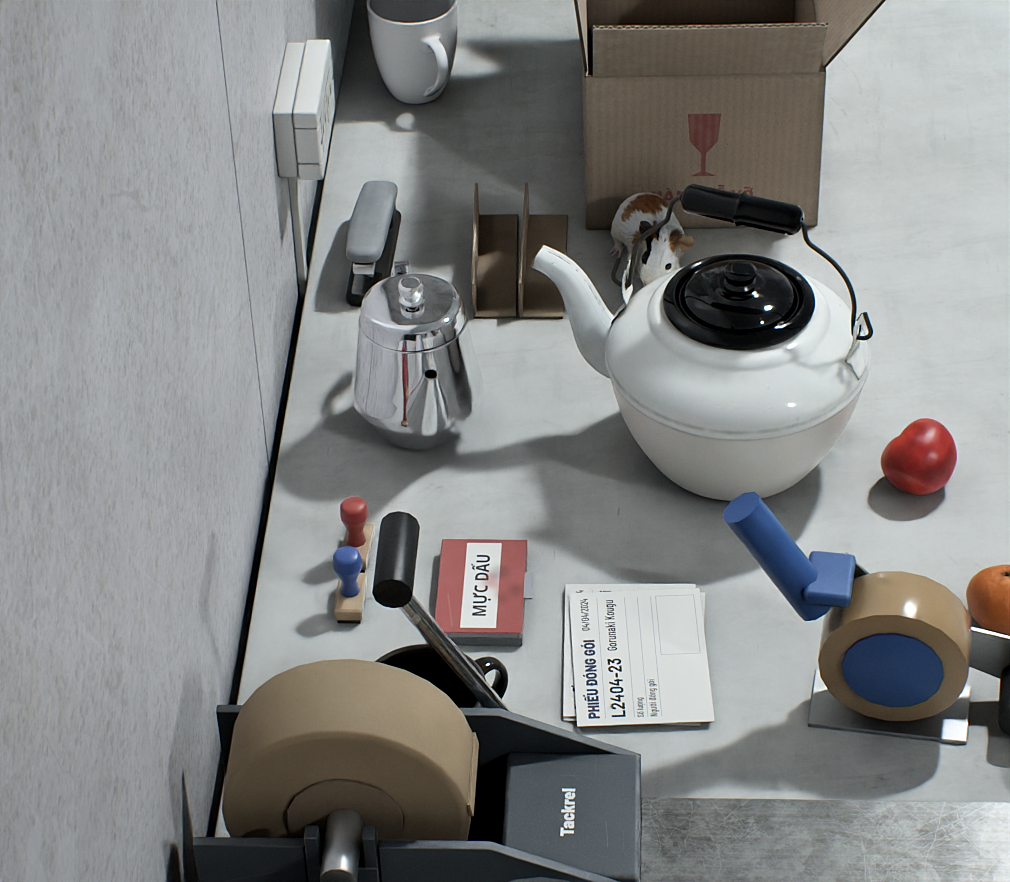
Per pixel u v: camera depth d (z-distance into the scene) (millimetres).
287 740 1797
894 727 2065
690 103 2477
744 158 2516
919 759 2045
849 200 2598
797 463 2209
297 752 1804
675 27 2358
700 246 2549
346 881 1802
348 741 1794
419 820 1843
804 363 2173
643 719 2076
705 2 2748
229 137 2118
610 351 2232
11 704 1406
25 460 1433
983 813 1912
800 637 2148
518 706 2099
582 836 1864
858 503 2267
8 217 1391
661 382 2178
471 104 2744
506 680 2051
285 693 1832
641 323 2219
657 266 2450
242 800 1838
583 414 2366
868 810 1917
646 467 2310
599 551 2231
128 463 1717
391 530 1879
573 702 2095
